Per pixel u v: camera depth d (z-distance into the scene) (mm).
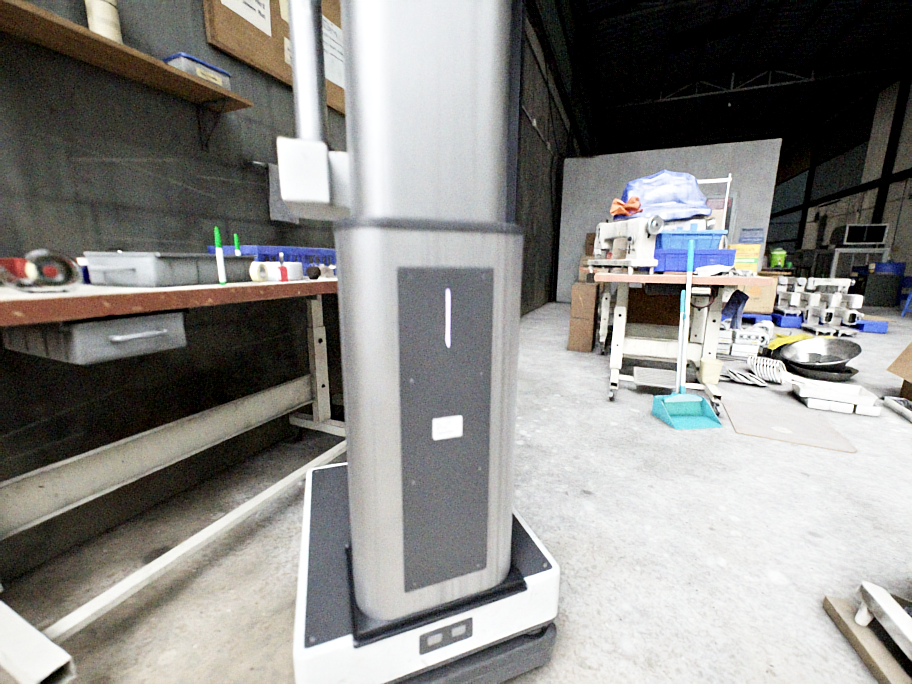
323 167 588
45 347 694
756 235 6564
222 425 1277
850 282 5360
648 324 3046
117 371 1169
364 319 511
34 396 1006
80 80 1038
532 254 6312
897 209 9955
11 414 970
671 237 2243
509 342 593
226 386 1504
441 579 620
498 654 709
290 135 1685
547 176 6915
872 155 11197
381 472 553
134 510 1243
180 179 1288
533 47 5174
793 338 3166
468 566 635
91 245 1088
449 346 550
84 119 1052
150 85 1179
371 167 500
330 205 645
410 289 514
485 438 601
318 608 643
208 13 1310
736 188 6567
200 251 1369
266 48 1528
